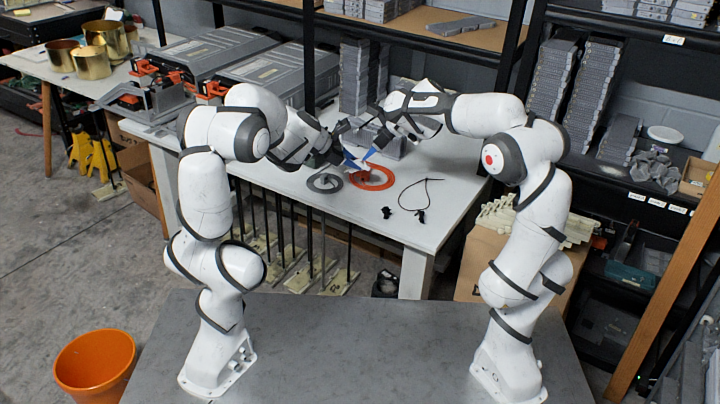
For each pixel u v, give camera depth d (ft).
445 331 5.059
